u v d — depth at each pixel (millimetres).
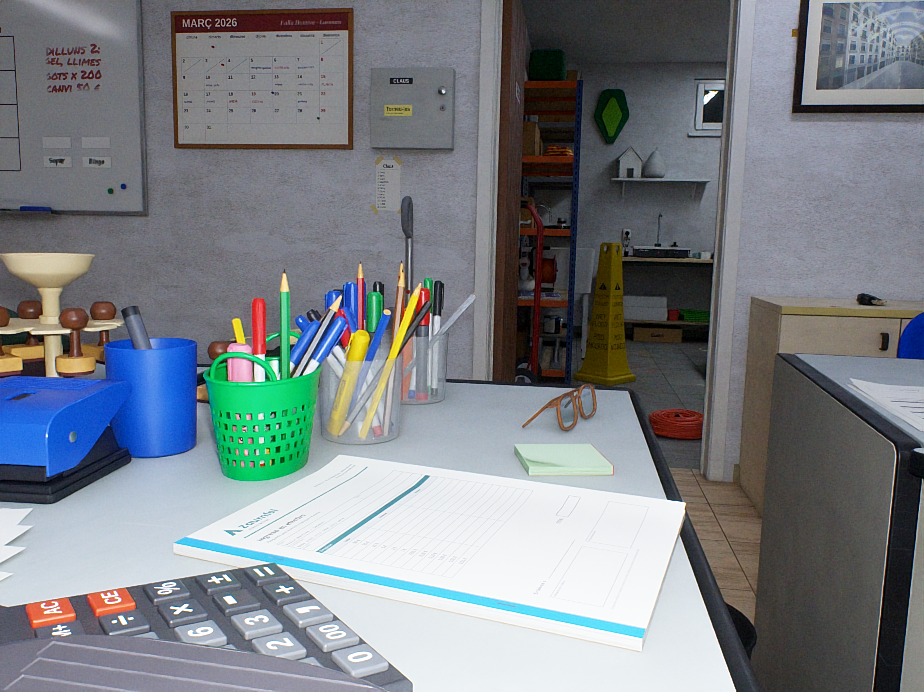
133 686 203
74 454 615
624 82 7484
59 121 3318
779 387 1439
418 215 3163
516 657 391
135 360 699
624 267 7711
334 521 550
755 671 1532
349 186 3188
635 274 7705
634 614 423
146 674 208
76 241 3391
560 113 5897
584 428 863
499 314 3324
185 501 605
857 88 2859
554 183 7131
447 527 543
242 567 487
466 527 544
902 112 2845
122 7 3214
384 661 350
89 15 3238
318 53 3123
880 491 868
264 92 3175
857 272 2953
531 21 6102
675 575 490
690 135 7434
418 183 3146
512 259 3708
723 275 3012
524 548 509
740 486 3066
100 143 3303
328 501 590
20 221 3416
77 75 3280
